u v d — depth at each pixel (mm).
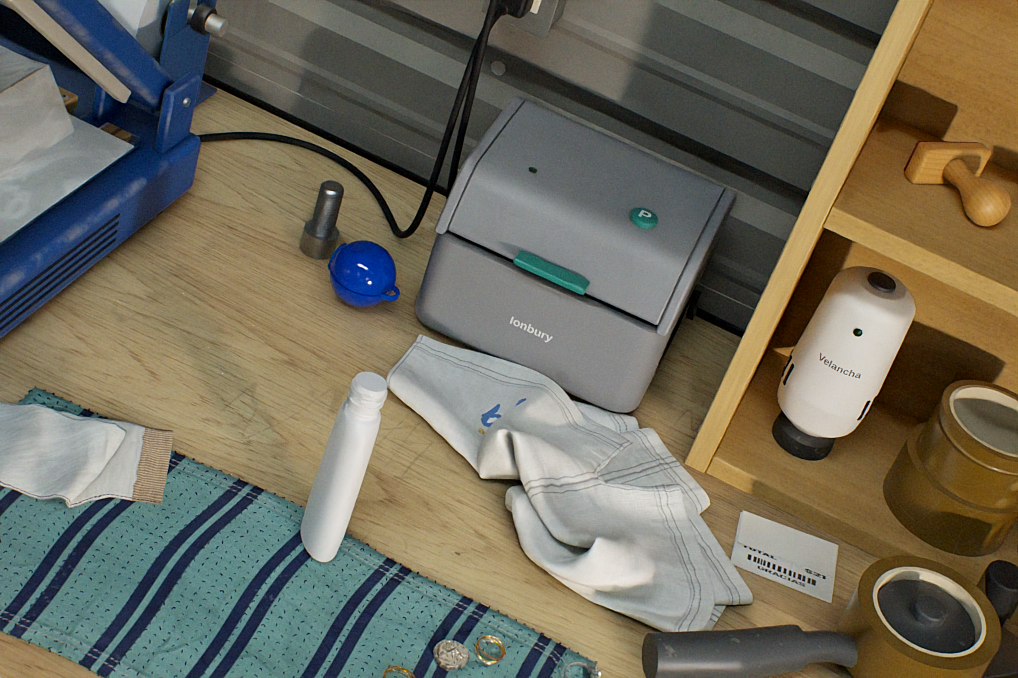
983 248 1171
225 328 1289
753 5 1361
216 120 1514
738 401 1265
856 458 1349
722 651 1109
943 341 1373
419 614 1109
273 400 1239
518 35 1435
